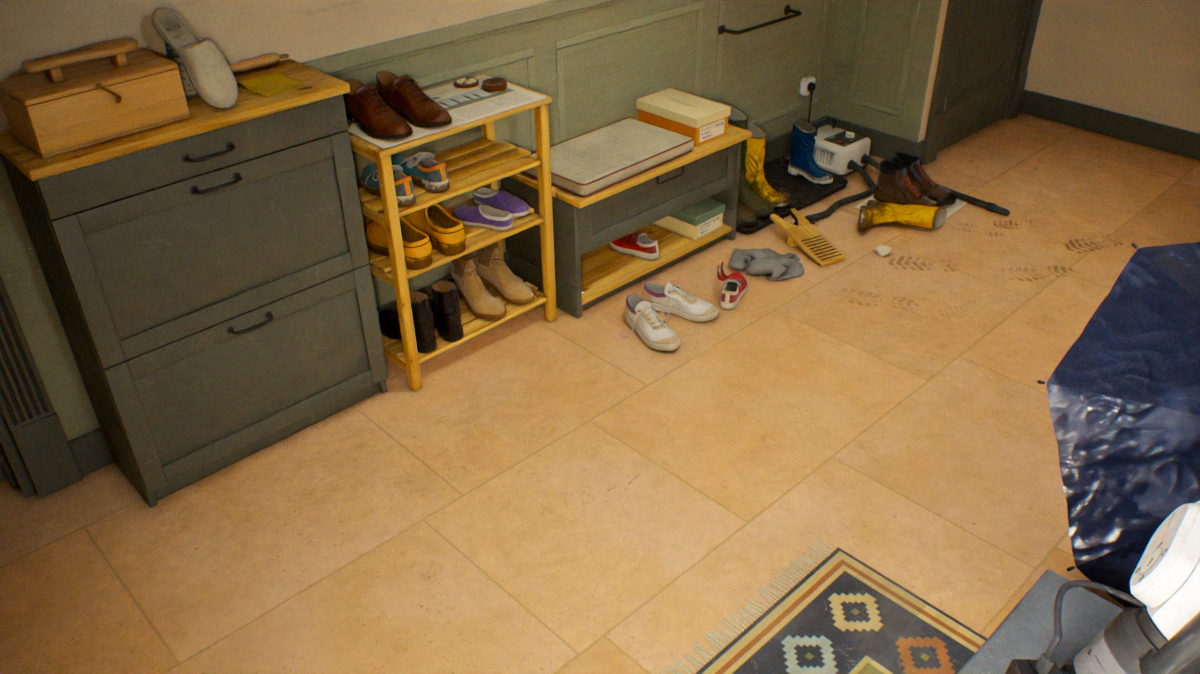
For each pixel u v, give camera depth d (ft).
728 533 8.047
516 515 8.258
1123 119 15.261
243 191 7.775
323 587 7.586
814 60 14.466
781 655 6.966
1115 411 6.636
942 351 10.301
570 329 10.755
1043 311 10.967
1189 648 2.458
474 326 10.217
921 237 12.550
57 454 8.416
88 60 6.863
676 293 10.870
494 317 10.261
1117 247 12.271
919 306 11.088
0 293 7.585
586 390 9.780
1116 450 6.607
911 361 10.148
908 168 13.382
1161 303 6.828
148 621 7.302
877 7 13.923
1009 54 15.397
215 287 7.934
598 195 10.188
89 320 7.268
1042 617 4.038
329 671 6.908
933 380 9.854
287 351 8.690
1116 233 12.604
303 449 9.034
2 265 7.582
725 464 8.790
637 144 10.911
